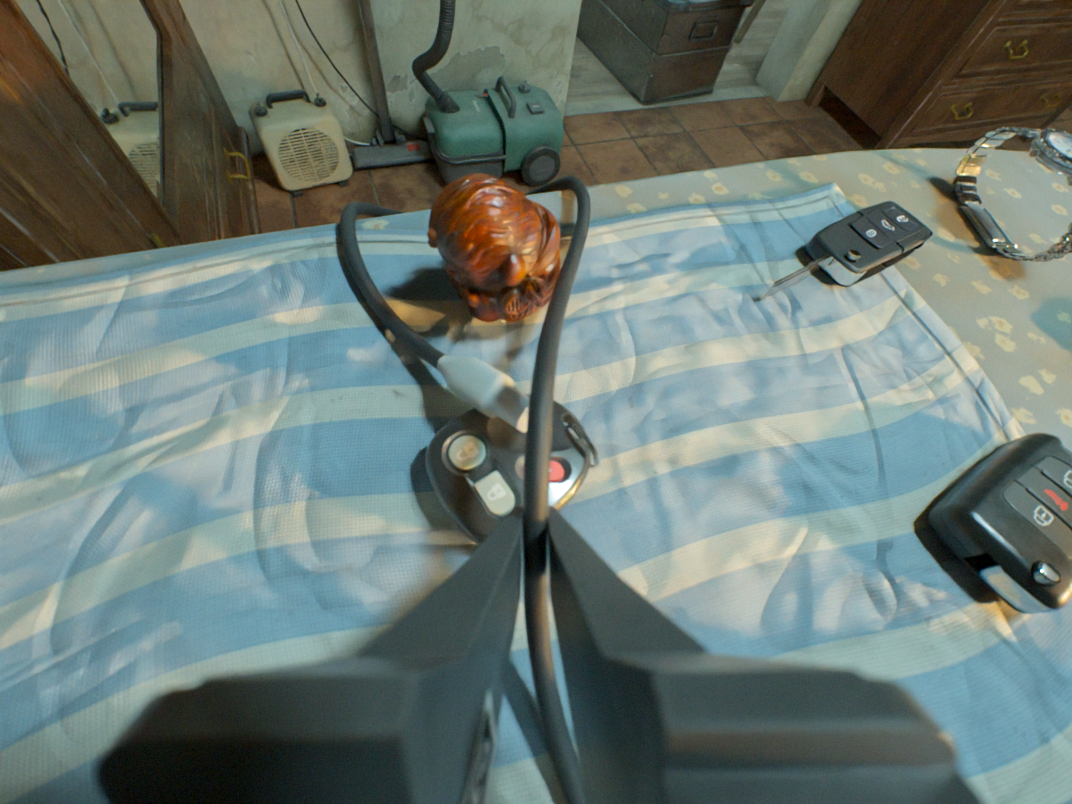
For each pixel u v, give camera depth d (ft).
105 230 1.663
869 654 0.494
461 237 0.493
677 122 6.155
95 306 0.579
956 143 6.779
